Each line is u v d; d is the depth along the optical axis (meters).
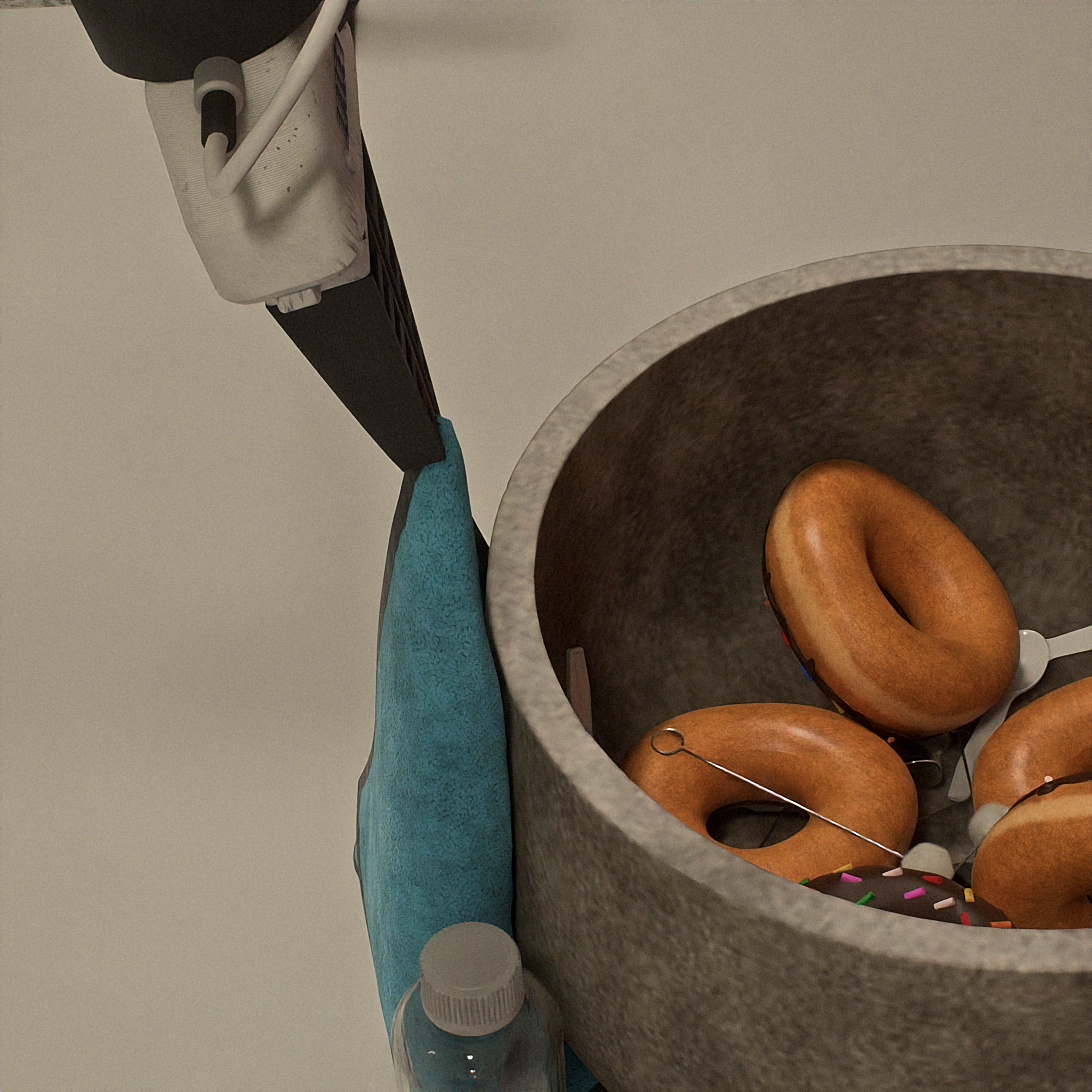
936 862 0.892
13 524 1.136
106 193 1.292
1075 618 1.028
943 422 0.999
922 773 0.979
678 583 1.003
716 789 0.943
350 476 1.148
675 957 0.783
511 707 0.815
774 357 0.954
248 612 1.095
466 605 0.775
